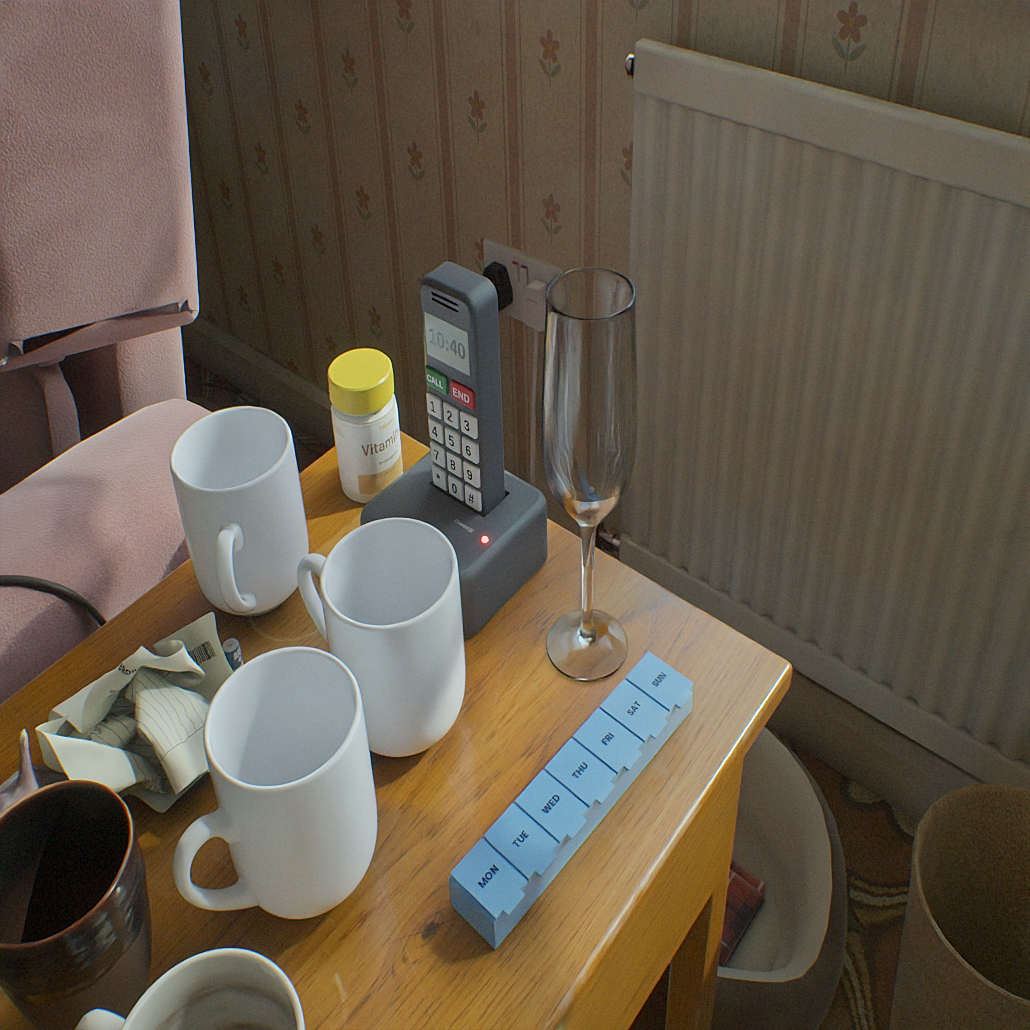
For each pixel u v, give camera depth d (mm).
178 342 970
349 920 576
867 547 1202
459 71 1413
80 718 642
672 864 611
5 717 687
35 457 932
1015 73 955
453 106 1446
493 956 558
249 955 449
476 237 1520
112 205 787
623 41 1221
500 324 1560
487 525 729
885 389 1113
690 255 1206
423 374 1737
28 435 922
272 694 579
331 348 1890
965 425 1063
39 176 743
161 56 771
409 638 585
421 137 1514
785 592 1314
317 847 531
